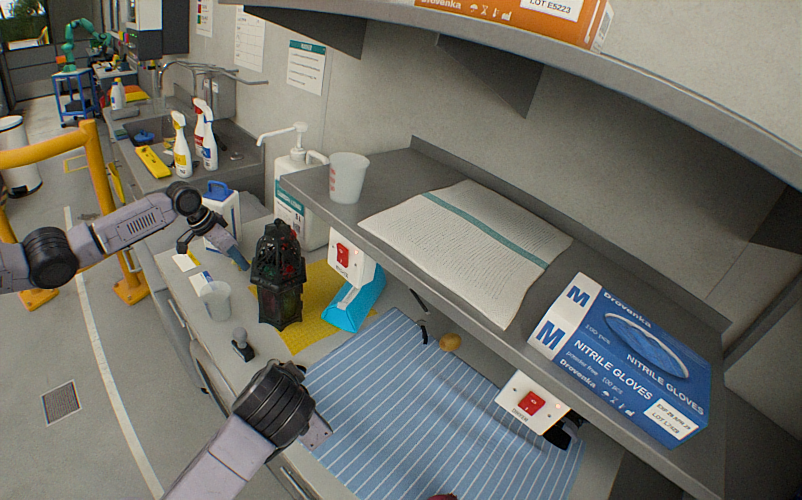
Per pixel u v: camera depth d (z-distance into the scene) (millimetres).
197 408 1370
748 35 347
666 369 340
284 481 1022
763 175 407
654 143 524
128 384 1340
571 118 613
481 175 795
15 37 11812
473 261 537
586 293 425
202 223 711
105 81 2770
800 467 379
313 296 869
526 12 278
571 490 570
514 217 693
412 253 518
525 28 286
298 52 1069
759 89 367
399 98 875
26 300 1425
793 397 438
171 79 2138
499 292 488
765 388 480
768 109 368
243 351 661
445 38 365
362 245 539
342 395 667
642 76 220
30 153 957
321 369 705
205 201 807
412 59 802
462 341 852
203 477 263
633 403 338
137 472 1056
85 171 2662
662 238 570
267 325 764
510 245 600
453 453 609
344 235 562
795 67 315
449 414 677
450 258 531
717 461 304
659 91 216
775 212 391
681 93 205
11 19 11153
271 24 1122
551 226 697
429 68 781
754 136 178
